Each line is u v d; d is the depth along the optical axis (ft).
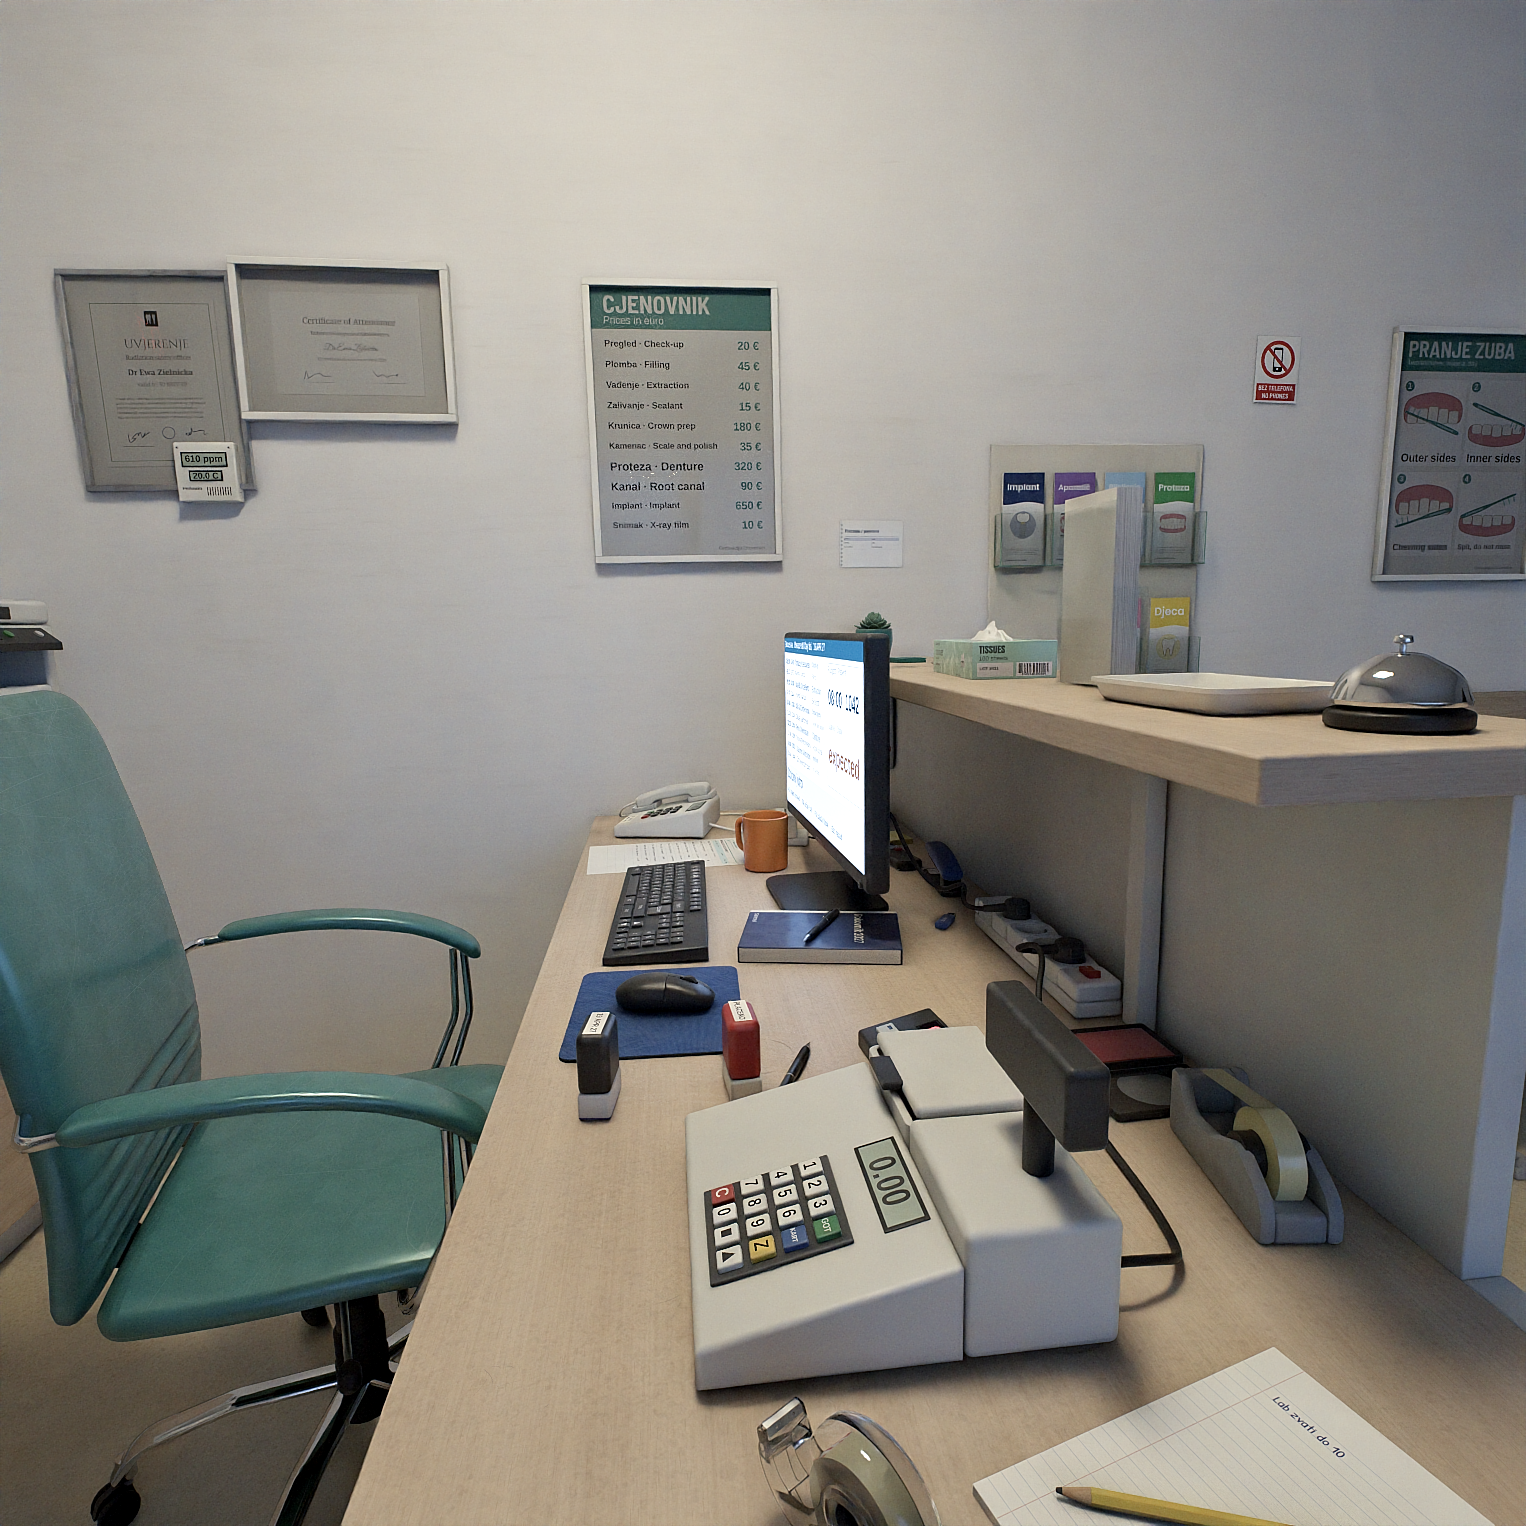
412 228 6.110
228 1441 4.351
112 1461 4.259
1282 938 2.416
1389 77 6.704
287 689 6.477
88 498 6.138
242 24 5.815
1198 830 2.781
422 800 6.708
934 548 6.857
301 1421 4.453
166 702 6.396
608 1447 1.550
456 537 6.449
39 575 6.176
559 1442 1.562
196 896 6.627
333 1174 3.905
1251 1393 1.607
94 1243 3.178
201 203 5.944
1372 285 6.933
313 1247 3.470
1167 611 7.053
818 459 6.656
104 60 5.759
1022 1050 1.797
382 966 6.865
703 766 6.912
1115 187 6.600
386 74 5.952
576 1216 2.163
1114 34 6.436
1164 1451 1.499
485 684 6.630
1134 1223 2.094
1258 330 6.885
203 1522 3.955
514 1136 2.512
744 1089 2.636
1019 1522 1.386
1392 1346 1.727
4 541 6.119
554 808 6.830
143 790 6.470
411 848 6.753
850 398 6.615
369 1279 3.376
